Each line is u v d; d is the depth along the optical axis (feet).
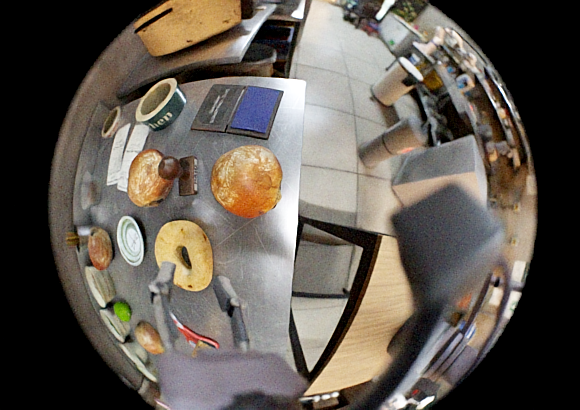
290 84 0.764
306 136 3.687
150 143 0.624
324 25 4.026
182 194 0.619
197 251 0.563
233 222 0.710
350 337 0.740
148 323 0.562
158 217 0.639
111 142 0.529
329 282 3.726
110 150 0.532
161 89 0.524
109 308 0.373
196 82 0.667
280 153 0.749
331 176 3.765
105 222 0.528
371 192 3.945
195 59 0.595
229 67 1.466
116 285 0.517
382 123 4.107
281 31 1.781
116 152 0.548
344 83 3.939
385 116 4.150
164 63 0.539
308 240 3.652
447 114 3.936
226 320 0.685
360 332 0.751
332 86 3.860
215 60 0.642
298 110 0.767
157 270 0.624
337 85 3.891
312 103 3.736
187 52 0.574
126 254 0.532
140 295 0.576
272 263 0.735
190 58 0.586
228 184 0.522
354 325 0.742
